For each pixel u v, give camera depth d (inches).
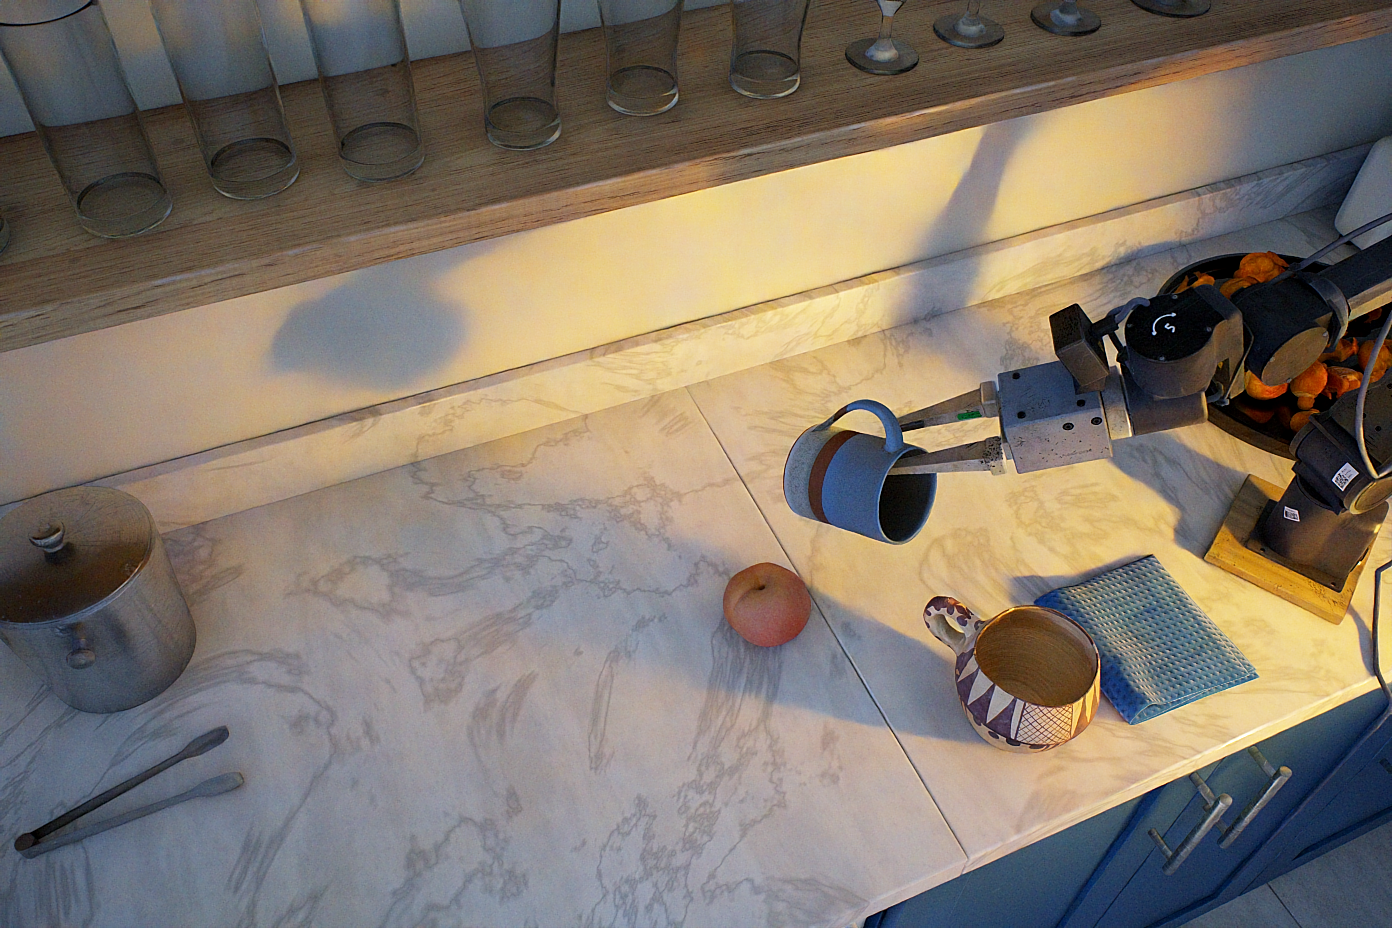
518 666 41.05
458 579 43.61
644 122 33.80
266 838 36.51
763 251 48.25
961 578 44.13
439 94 34.65
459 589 43.29
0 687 40.00
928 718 39.96
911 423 36.37
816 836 36.94
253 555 44.18
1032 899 48.86
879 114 34.38
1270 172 58.15
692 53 36.67
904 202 49.58
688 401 50.43
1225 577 44.42
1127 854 48.75
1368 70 56.15
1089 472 48.04
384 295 42.05
